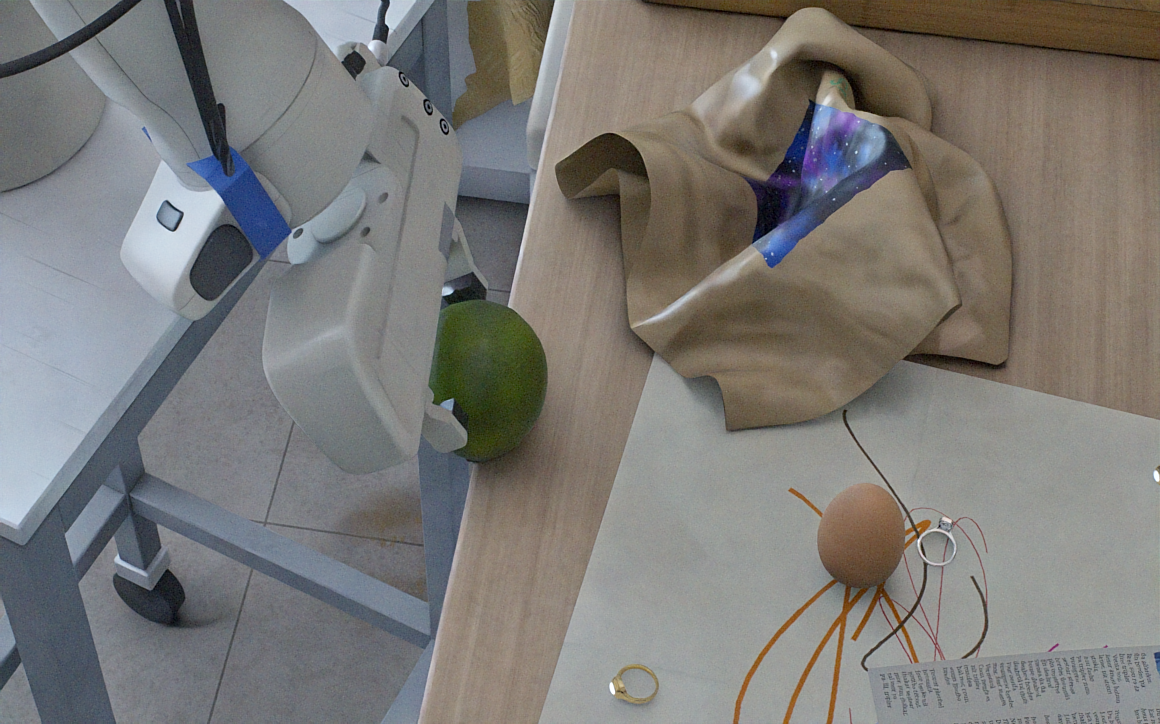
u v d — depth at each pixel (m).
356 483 2.258
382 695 2.105
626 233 1.201
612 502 1.105
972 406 1.145
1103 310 1.186
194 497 1.992
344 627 2.152
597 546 1.089
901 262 1.106
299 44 0.958
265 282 2.425
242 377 2.343
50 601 1.174
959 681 1.042
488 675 1.043
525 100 2.171
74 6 0.900
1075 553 1.088
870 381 1.121
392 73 1.081
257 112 0.944
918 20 1.309
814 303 1.128
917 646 1.055
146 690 2.107
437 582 1.835
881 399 1.147
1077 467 1.121
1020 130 1.269
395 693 2.107
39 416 1.161
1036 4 1.287
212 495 2.248
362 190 1.033
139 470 2.000
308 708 2.096
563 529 1.095
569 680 1.042
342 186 0.978
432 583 1.840
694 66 1.300
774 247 1.131
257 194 0.953
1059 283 1.197
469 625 1.060
